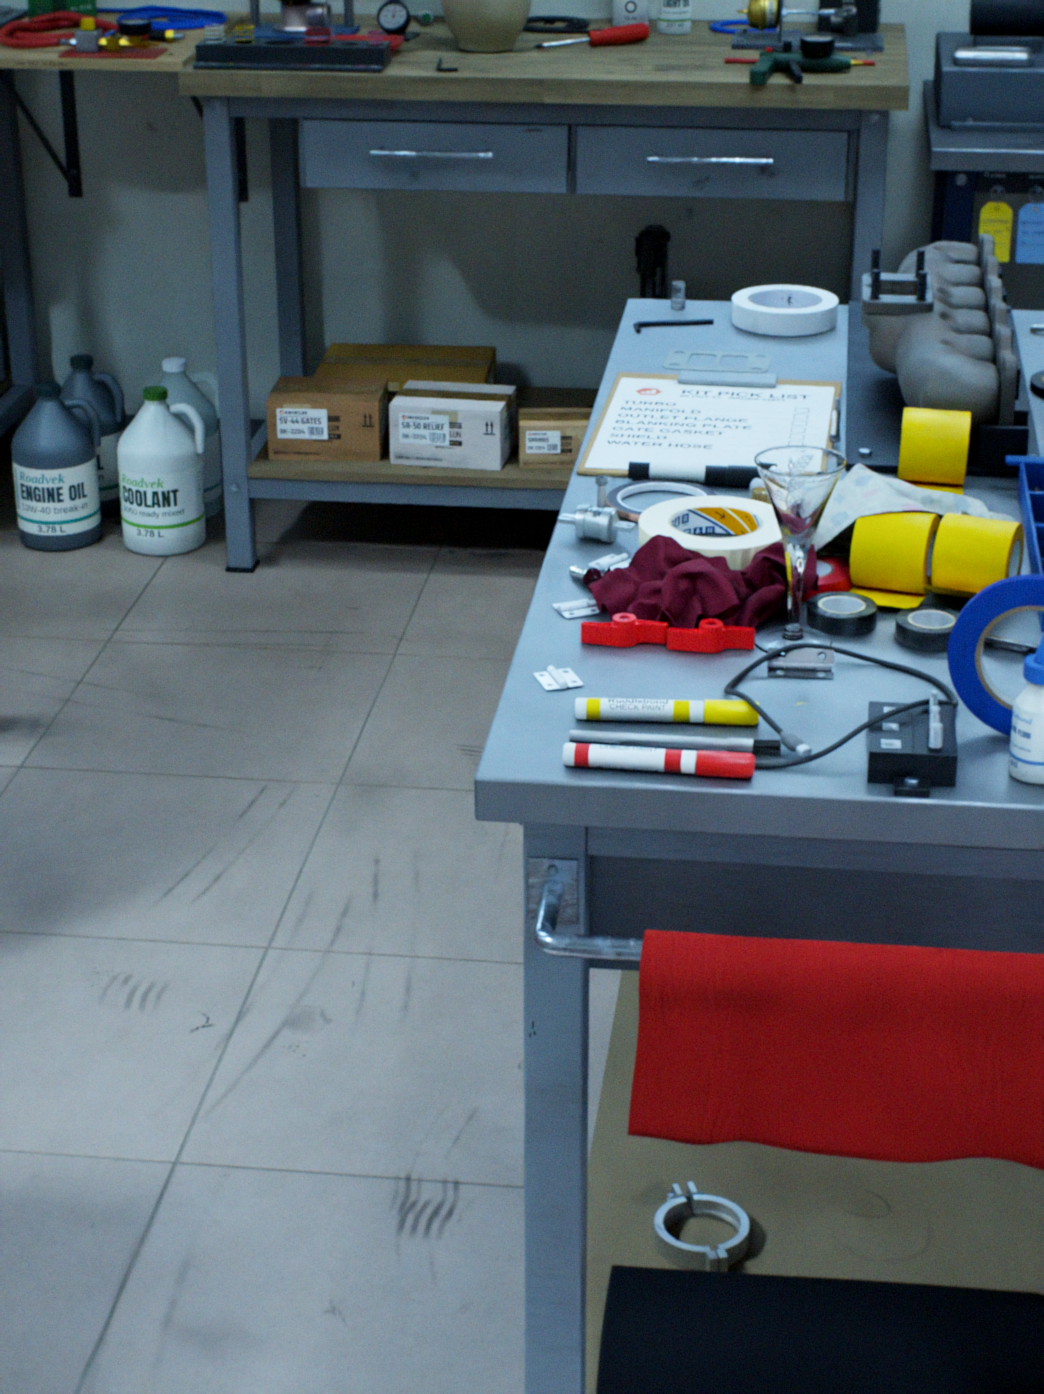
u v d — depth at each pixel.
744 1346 2.204
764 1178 2.497
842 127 4.093
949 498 2.104
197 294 4.951
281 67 4.150
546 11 4.642
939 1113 1.718
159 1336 2.588
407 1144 2.901
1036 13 4.253
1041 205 4.077
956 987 1.681
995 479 2.294
